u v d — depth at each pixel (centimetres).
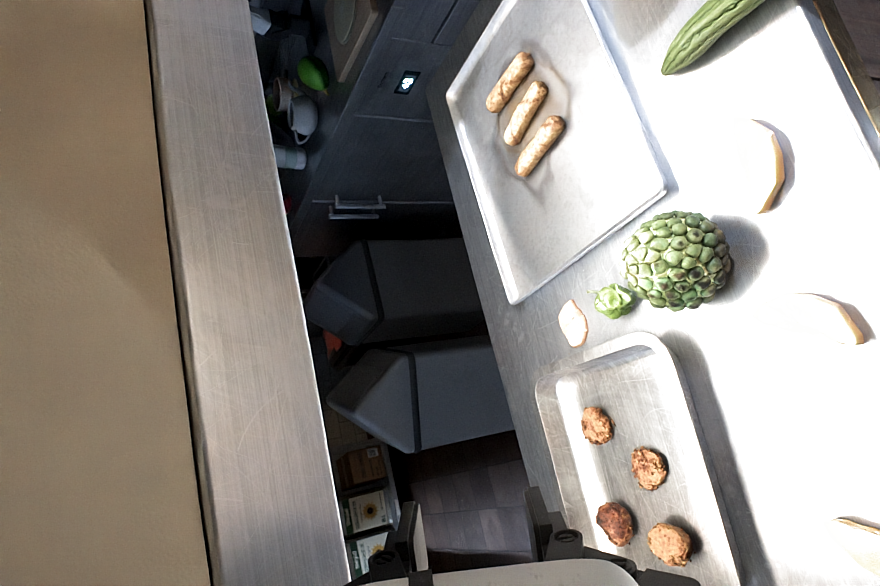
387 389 209.8
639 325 71.1
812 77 51.0
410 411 214.2
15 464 32.4
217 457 33.4
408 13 146.3
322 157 196.2
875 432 49.0
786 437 55.9
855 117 48.6
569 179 79.2
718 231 57.2
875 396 48.8
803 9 51.6
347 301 233.2
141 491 34.7
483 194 97.3
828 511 52.9
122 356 36.7
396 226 265.3
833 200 50.4
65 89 40.9
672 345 67.1
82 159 39.8
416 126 193.5
